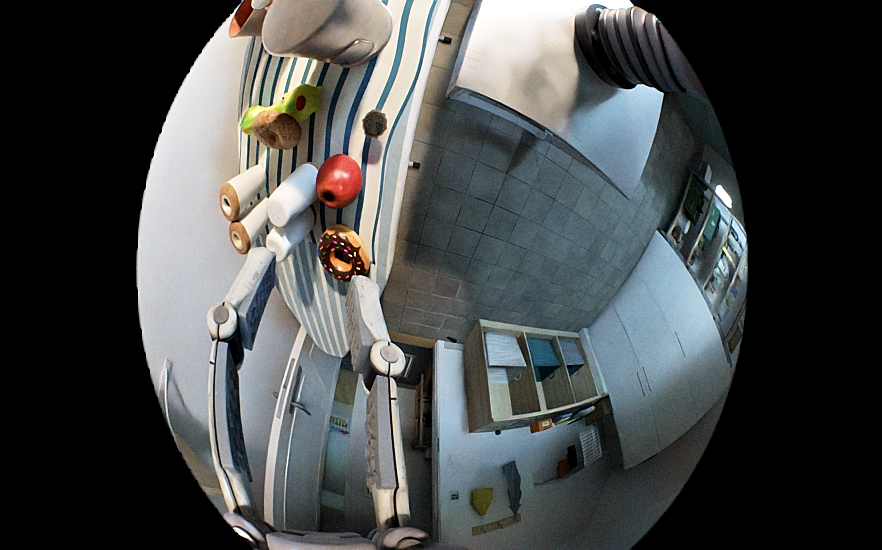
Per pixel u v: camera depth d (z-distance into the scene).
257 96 0.150
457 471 1.244
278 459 0.357
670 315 0.940
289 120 0.162
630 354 1.373
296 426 0.583
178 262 0.121
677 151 0.665
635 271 1.514
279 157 0.230
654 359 1.027
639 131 0.268
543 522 0.851
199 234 0.193
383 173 0.272
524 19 0.185
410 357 2.333
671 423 0.502
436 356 2.024
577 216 1.261
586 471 1.248
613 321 1.738
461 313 1.856
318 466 0.820
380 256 0.362
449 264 1.519
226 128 0.188
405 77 0.192
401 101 0.212
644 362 1.150
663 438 0.512
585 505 0.894
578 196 1.167
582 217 1.264
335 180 0.213
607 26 0.091
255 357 0.489
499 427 1.441
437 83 0.810
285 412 0.496
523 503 1.044
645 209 1.140
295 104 0.158
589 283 1.684
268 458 0.322
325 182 0.210
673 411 0.544
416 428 2.418
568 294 1.762
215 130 0.151
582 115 0.295
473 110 0.901
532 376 1.627
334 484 3.237
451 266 1.531
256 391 0.463
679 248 1.103
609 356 1.669
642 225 1.245
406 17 0.135
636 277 1.490
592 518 0.702
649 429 0.751
